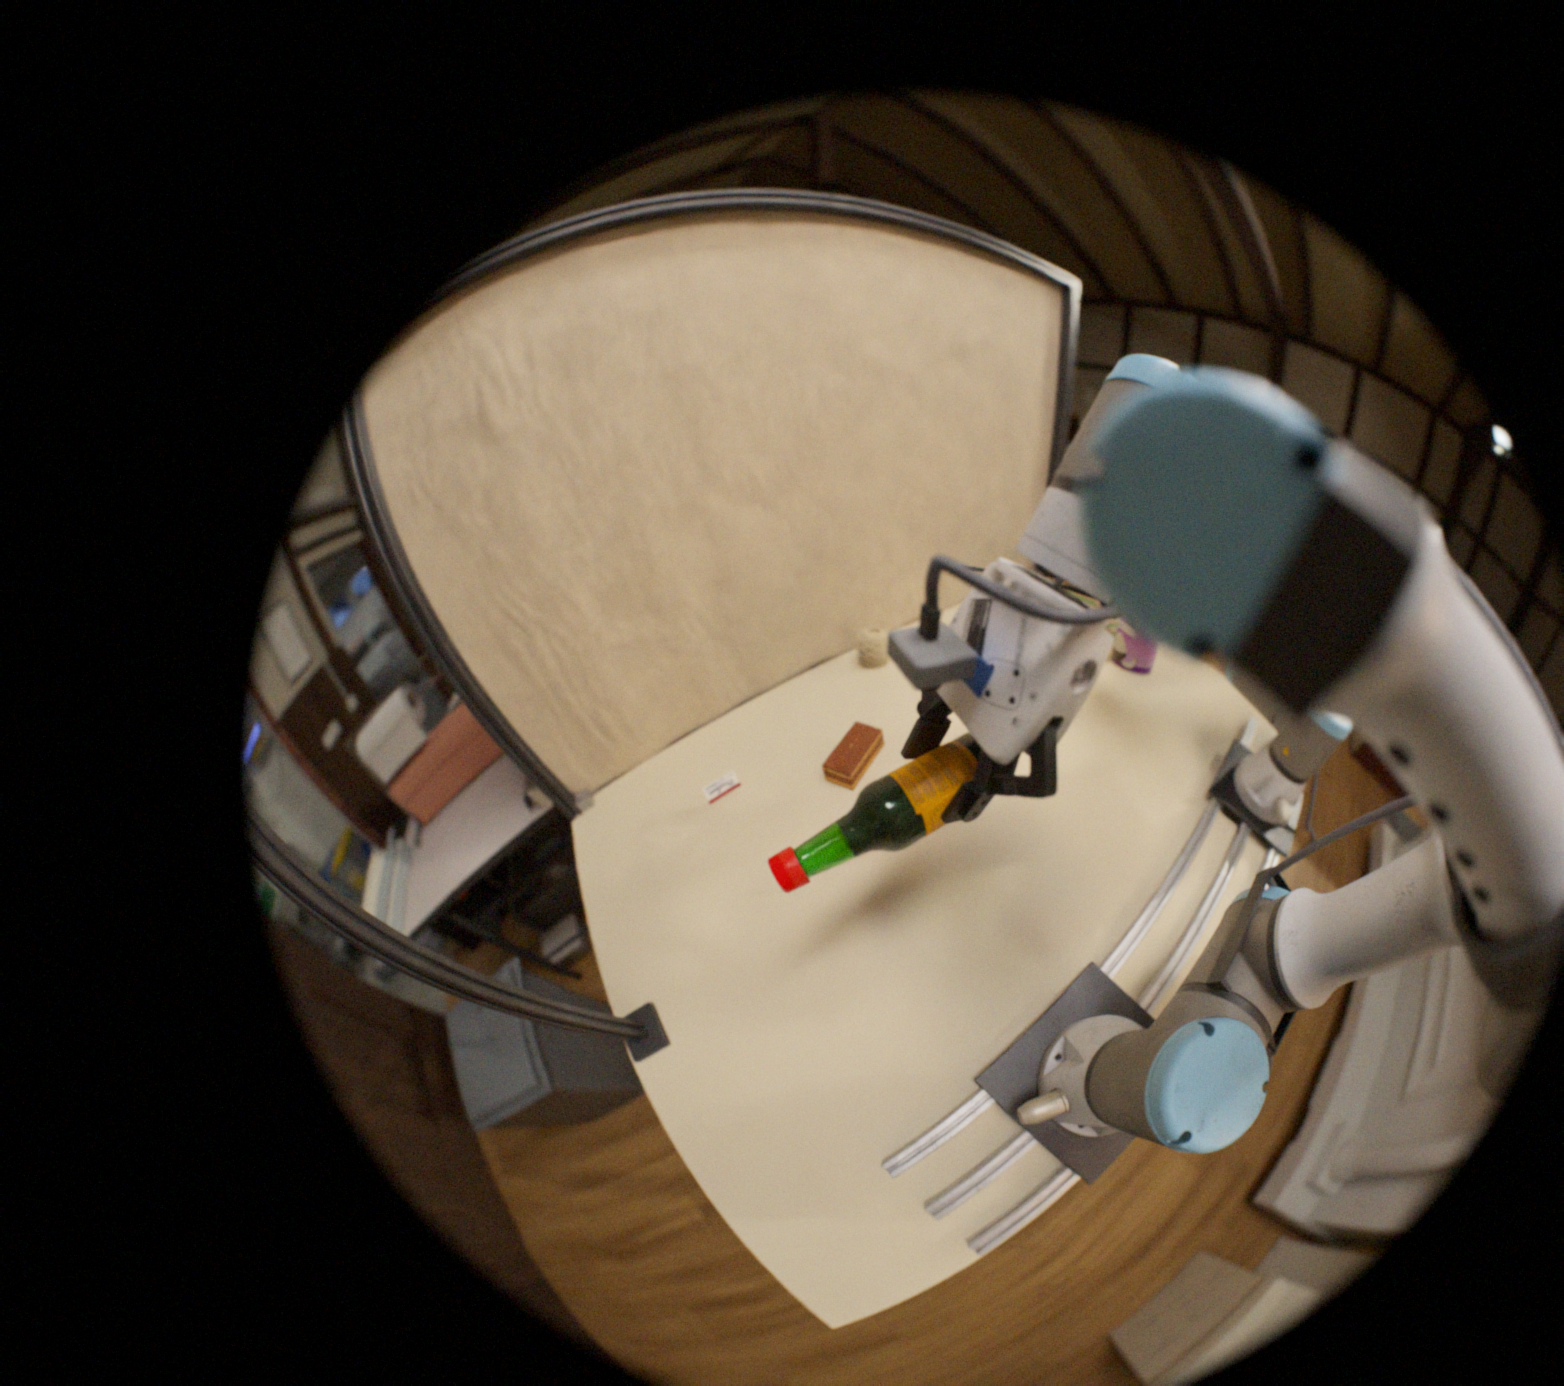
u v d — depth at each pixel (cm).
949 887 45.9
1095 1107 20.2
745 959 39.7
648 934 40.6
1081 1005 33.6
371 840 57.7
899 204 134.0
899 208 16.4
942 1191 22.8
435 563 18.2
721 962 39.2
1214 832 48.6
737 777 57.6
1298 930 15.6
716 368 29.4
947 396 51.9
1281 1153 44.6
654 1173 54.5
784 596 61.7
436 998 64.3
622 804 54.1
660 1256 32.3
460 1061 29.3
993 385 54.4
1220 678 73.9
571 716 46.0
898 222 19.4
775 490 48.2
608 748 53.7
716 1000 36.1
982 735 23.0
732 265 17.8
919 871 47.4
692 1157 23.2
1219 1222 35.6
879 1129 27.9
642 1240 34.8
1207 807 50.0
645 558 41.6
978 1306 32.2
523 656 35.5
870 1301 12.8
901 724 64.2
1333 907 13.7
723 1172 22.7
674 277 15.2
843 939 41.8
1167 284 160.9
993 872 47.0
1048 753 21.3
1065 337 50.0
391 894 30.1
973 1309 31.4
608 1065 61.9
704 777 57.7
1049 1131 25.2
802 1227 19.4
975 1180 22.7
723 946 40.5
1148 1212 47.0
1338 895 13.9
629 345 19.8
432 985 9.0
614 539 36.8
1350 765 147.9
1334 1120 35.6
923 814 27.2
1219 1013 16.8
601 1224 33.2
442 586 20.6
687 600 50.3
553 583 33.5
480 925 55.8
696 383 29.4
